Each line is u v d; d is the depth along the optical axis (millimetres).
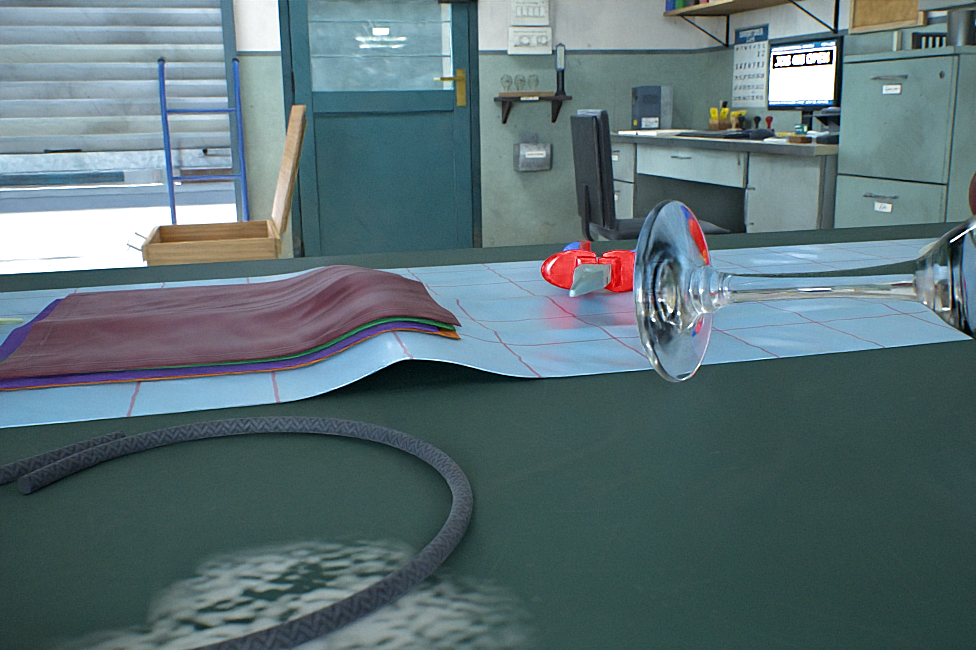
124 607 223
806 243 775
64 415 364
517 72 4798
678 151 3880
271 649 198
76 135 4273
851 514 266
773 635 206
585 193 3641
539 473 300
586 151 3584
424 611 219
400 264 708
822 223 2998
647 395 378
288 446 328
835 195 2988
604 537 254
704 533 256
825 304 535
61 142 4251
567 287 577
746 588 226
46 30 4147
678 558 242
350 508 276
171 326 487
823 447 318
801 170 3055
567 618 215
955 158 2481
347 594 226
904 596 221
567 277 576
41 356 430
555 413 358
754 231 3358
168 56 4288
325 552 249
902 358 425
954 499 274
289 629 201
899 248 734
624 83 4949
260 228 4118
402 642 205
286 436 338
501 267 681
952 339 453
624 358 430
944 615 213
